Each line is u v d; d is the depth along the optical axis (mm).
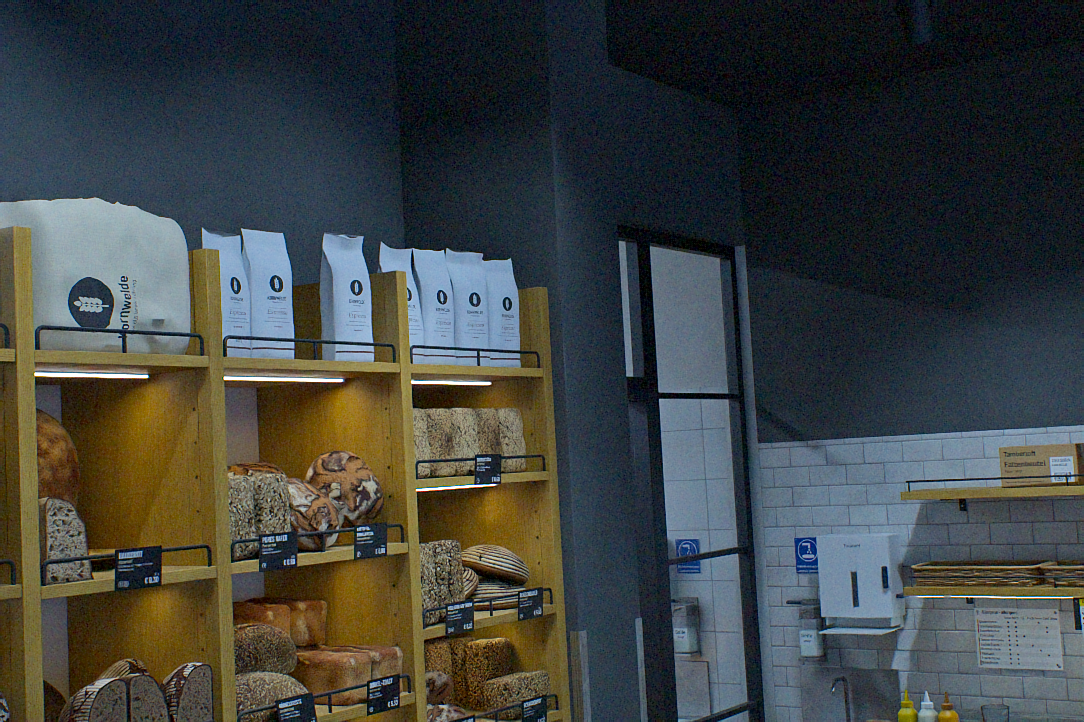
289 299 3056
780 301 5678
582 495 3744
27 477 2445
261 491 2918
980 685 5182
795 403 5628
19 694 2417
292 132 3730
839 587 5365
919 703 5308
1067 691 5007
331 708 2991
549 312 3762
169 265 2766
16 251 2466
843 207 5538
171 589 2842
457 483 3389
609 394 3892
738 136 5807
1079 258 5026
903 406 5376
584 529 3738
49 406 3037
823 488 5551
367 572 3296
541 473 3669
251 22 3644
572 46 3892
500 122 3873
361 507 3178
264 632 3025
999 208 5192
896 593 5291
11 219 2580
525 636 3724
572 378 3753
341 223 3852
